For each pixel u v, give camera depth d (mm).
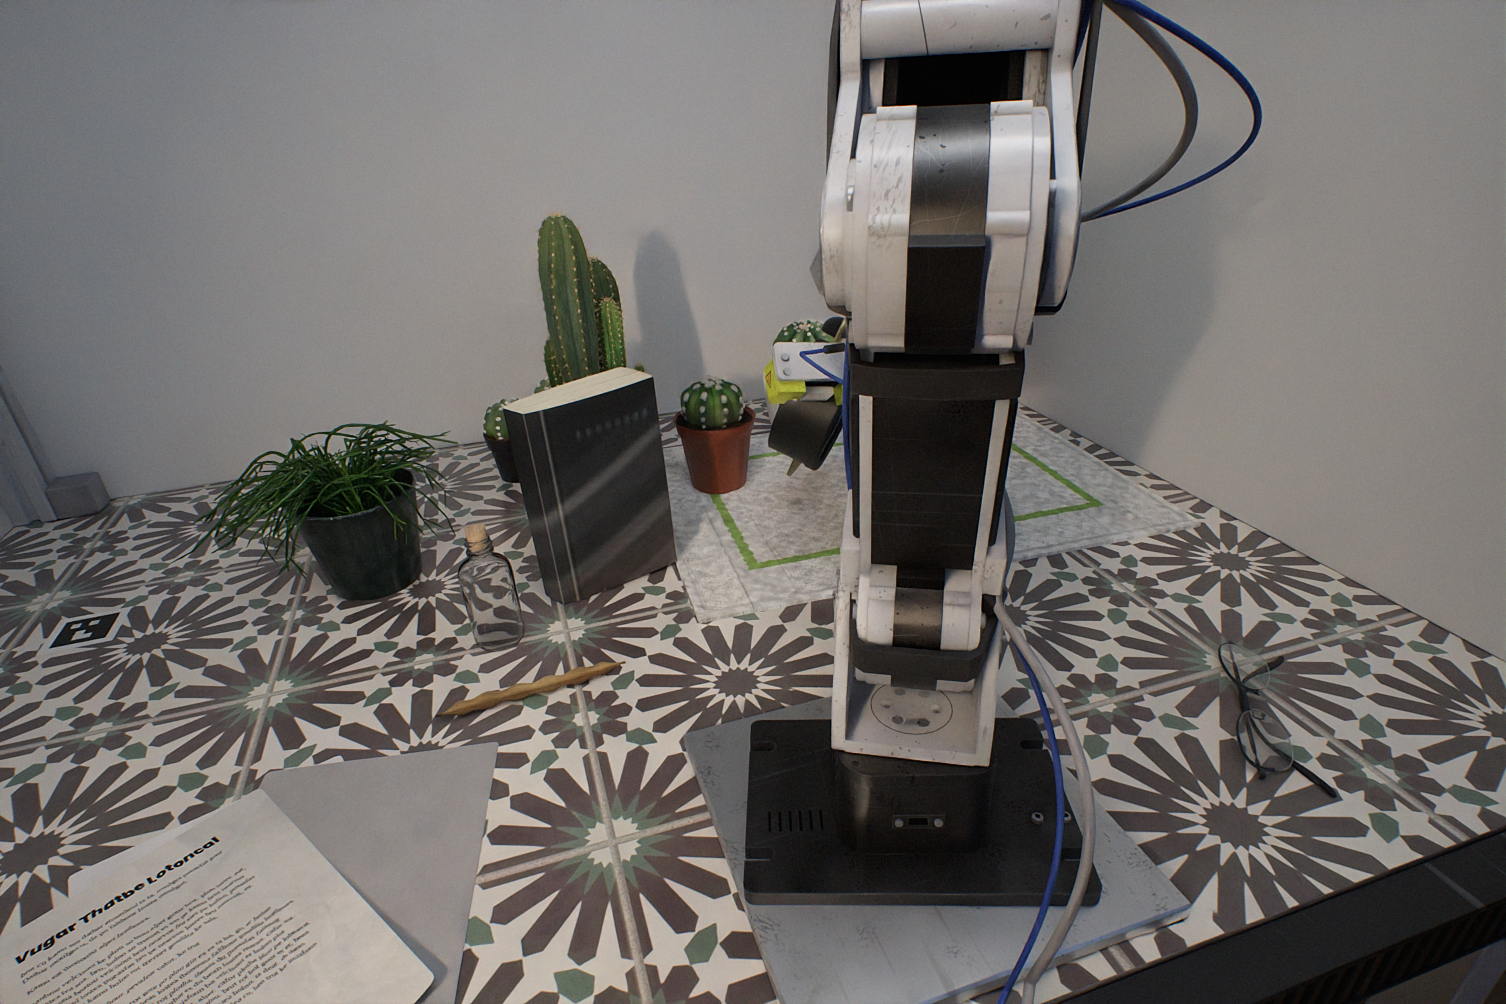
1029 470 866
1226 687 558
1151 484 831
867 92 296
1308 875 427
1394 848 439
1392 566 629
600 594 701
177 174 813
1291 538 709
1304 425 678
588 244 958
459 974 403
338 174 853
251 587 740
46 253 810
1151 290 807
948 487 339
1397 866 430
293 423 949
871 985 376
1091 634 617
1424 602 611
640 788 504
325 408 952
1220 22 682
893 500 350
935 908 409
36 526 874
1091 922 398
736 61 919
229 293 871
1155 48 299
